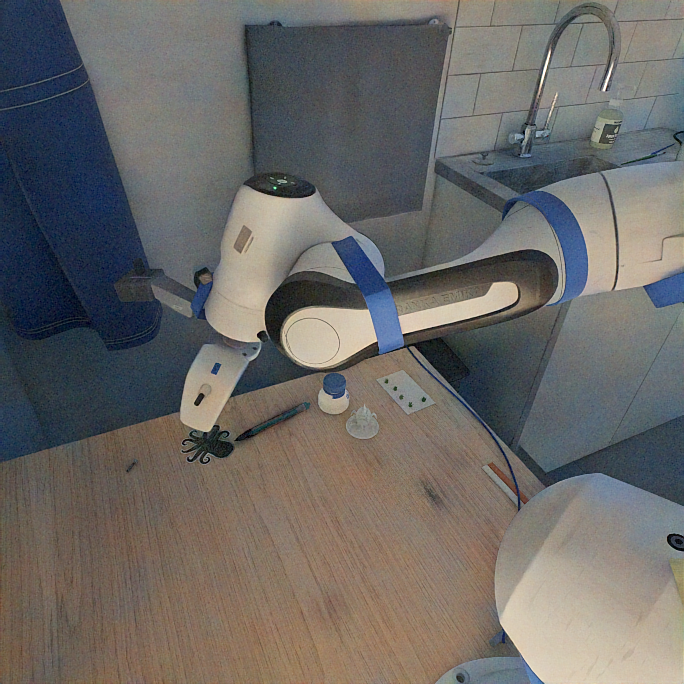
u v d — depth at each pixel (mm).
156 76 1016
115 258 1038
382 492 695
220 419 785
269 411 802
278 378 1623
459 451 757
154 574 595
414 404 826
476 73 1316
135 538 628
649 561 216
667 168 445
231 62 1059
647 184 438
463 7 1202
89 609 562
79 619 554
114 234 1024
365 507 675
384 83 1155
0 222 1005
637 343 1358
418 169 1326
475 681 475
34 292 1101
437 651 544
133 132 1054
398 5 1141
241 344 632
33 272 1081
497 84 1358
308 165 1186
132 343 1146
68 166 924
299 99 1094
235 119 1125
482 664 528
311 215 514
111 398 1393
